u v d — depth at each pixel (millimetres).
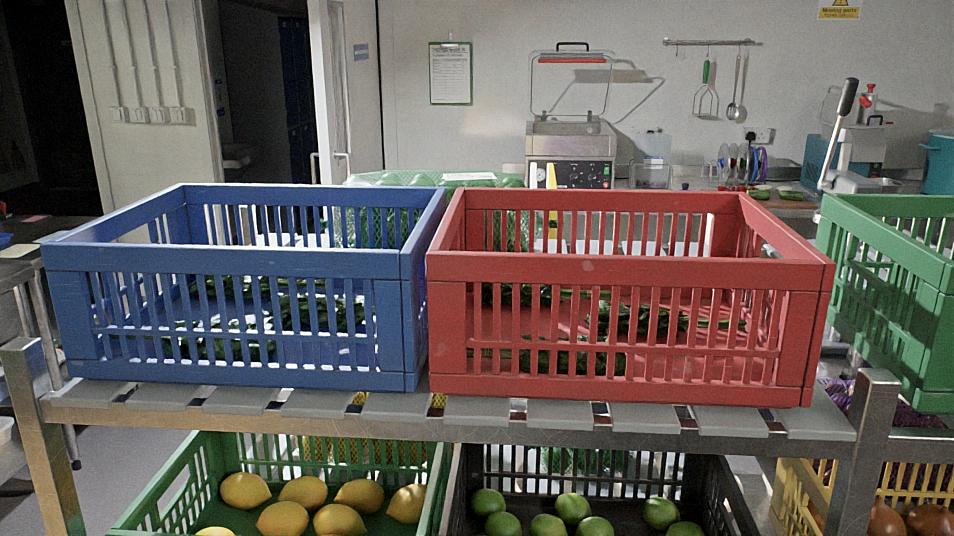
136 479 2602
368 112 3402
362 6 3228
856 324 829
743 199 888
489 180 1086
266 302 955
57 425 770
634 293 669
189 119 3778
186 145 3829
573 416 696
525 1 3429
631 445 694
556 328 689
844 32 3349
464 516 1071
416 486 1065
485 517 1058
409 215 964
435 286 681
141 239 4044
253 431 728
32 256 2379
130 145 3857
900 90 3415
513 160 3699
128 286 715
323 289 1002
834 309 874
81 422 744
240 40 5036
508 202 942
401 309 695
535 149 3096
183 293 712
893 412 652
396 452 1098
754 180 3458
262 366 731
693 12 3379
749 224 861
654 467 1224
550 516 1016
